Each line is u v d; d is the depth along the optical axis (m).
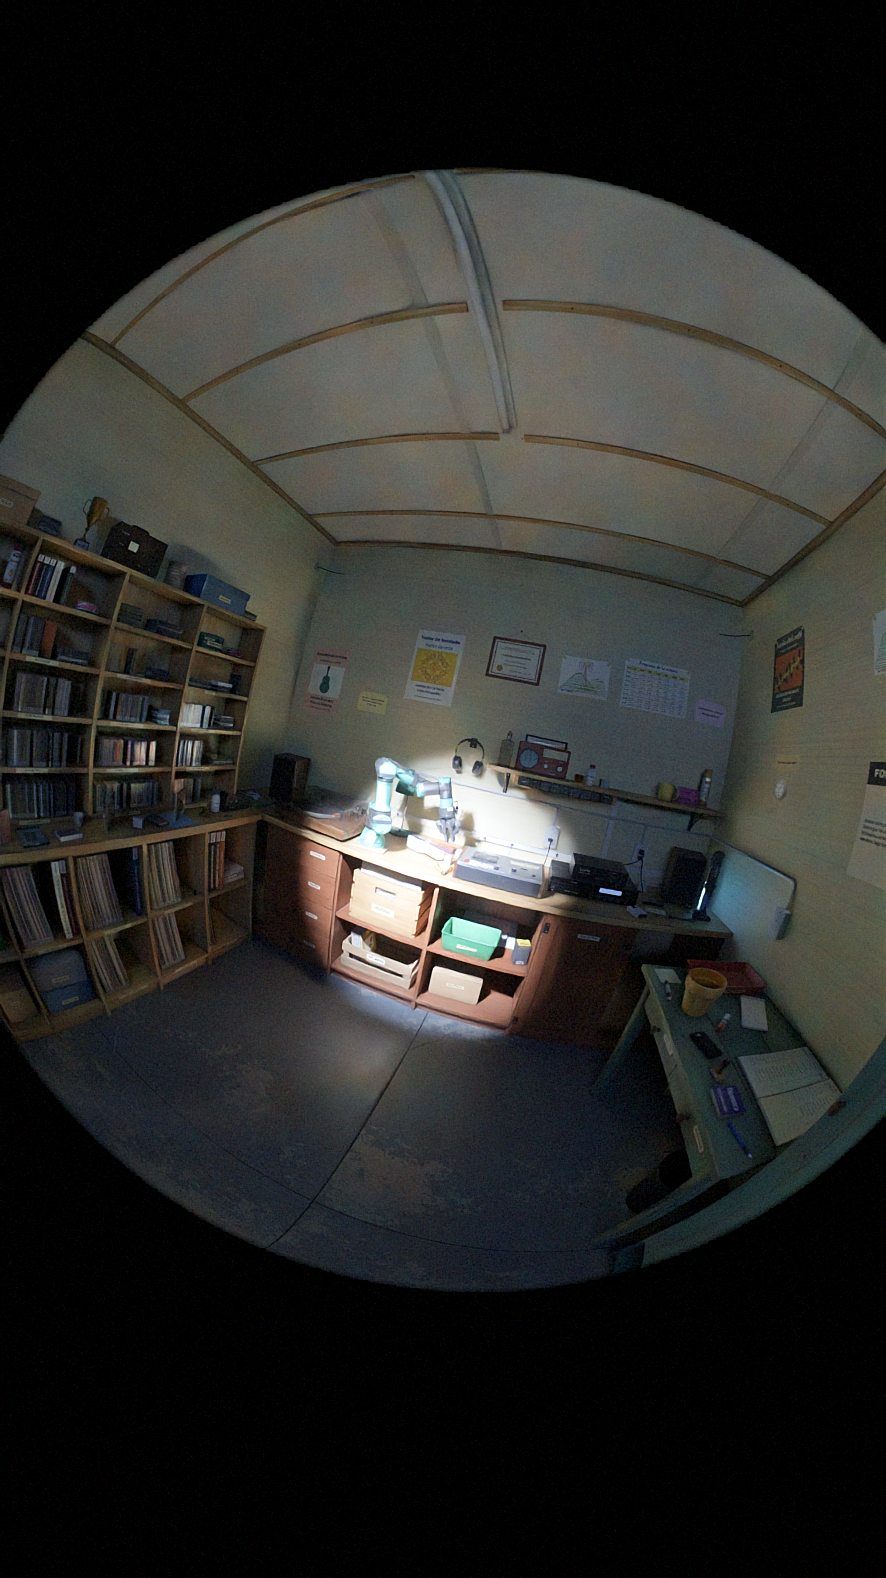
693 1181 0.249
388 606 2.302
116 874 1.018
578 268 0.371
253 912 1.866
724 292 0.266
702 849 1.875
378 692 2.279
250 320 0.510
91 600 0.858
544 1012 1.457
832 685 0.996
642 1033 1.449
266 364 0.756
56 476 0.445
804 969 0.751
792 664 1.309
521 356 0.756
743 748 1.713
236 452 1.279
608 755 2.013
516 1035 1.509
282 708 2.315
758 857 1.320
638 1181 0.523
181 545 1.235
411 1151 0.707
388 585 2.312
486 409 1.035
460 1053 1.325
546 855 2.028
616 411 0.900
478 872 1.573
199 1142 0.375
